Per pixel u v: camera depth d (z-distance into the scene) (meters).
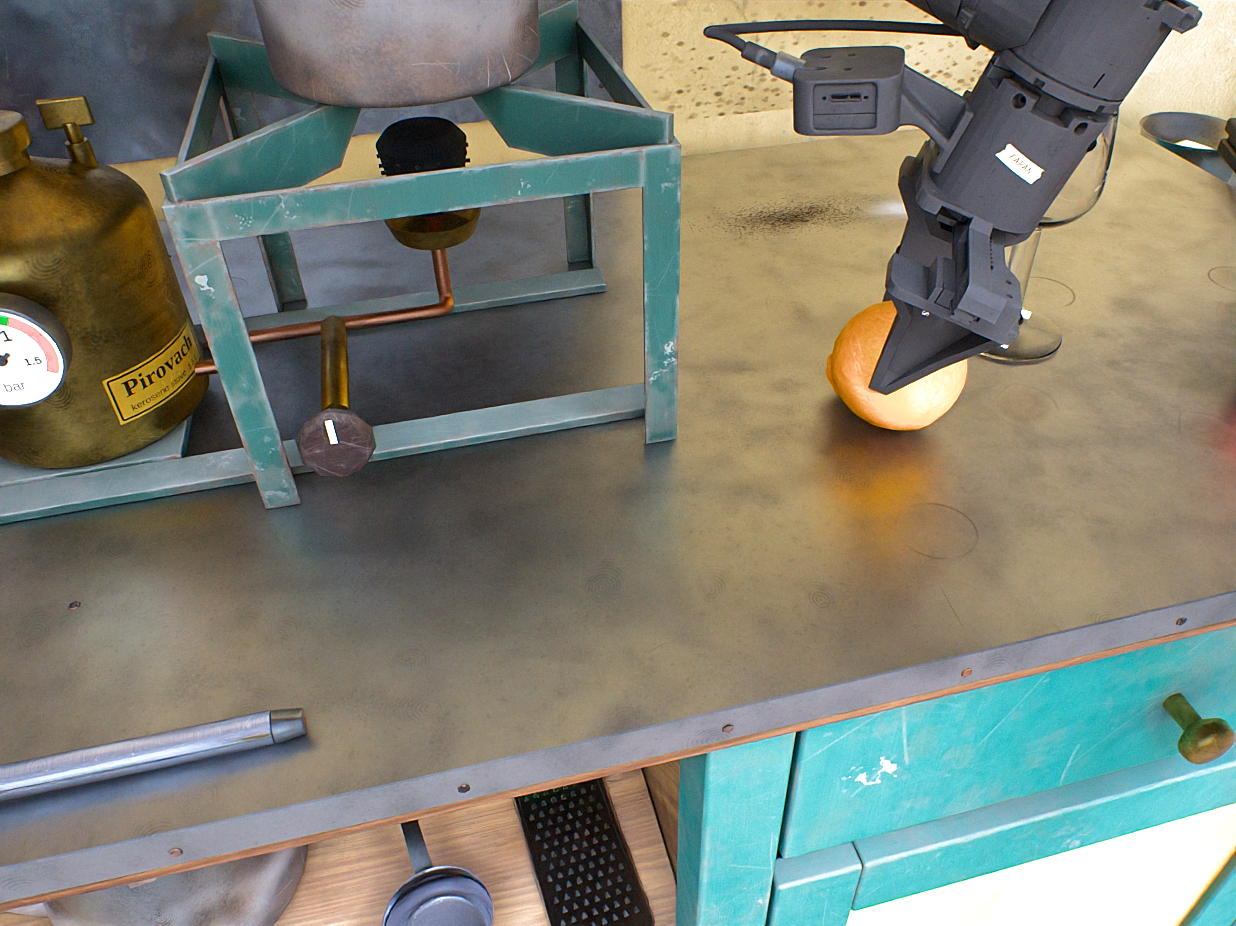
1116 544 0.457
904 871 0.581
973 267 0.397
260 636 0.424
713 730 0.396
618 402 0.545
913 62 0.900
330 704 0.395
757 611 0.429
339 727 0.386
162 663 0.413
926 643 0.413
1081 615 0.423
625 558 0.457
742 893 0.544
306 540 0.471
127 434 0.504
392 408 0.555
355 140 0.820
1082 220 0.726
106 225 0.458
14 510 0.484
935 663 0.406
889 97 0.407
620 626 0.424
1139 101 0.987
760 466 0.508
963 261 0.419
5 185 0.447
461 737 0.381
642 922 0.665
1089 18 0.364
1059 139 0.395
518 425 0.530
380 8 0.398
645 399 0.505
